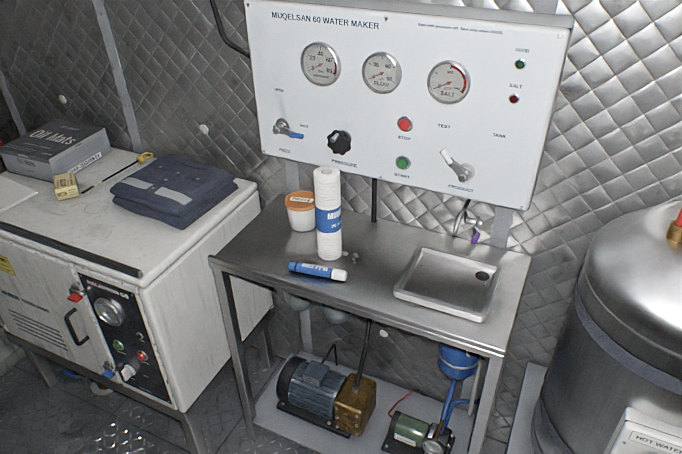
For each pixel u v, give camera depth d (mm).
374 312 1191
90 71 1712
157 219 1452
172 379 1478
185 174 1541
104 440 1857
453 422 1764
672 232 883
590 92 1085
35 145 1669
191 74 1531
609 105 1083
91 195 1585
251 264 1351
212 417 1925
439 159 1188
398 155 1230
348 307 1221
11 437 1872
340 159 1311
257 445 1830
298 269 1305
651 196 1146
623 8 981
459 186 1204
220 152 1653
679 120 1042
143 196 1450
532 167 1102
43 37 1722
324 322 1893
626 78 1042
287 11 1153
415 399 1841
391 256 1367
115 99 1733
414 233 1447
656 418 925
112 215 1494
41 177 1654
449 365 1488
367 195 1490
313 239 1433
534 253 1353
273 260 1362
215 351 1644
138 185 1498
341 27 1118
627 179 1149
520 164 1110
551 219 1280
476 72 1045
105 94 1741
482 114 1087
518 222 1325
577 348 1036
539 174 1231
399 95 1145
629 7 976
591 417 1036
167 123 1687
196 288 1469
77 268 1361
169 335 1407
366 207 1515
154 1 1446
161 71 1576
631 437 924
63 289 1463
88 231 1432
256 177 1644
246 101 1496
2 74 1926
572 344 1057
